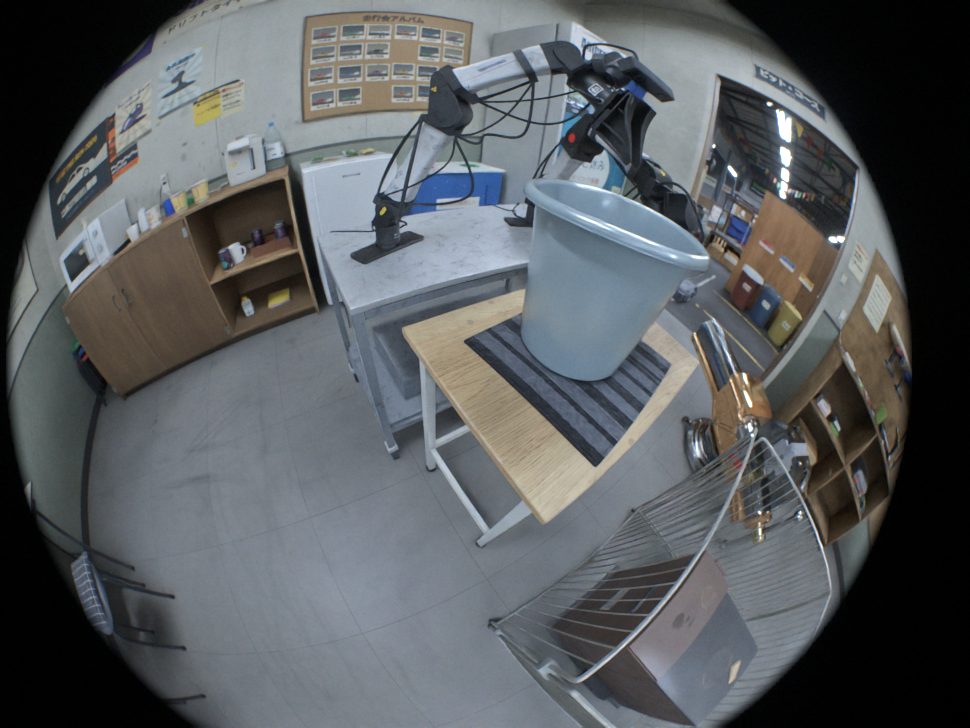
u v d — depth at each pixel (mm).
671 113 1021
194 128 643
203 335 1148
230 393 1119
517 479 339
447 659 530
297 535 762
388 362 967
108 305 609
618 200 403
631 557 756
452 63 1105
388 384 972
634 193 1679
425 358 468
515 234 798
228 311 1260
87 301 471
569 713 270
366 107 1154
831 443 578
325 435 1046
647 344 541
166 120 457
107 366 732
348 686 405
